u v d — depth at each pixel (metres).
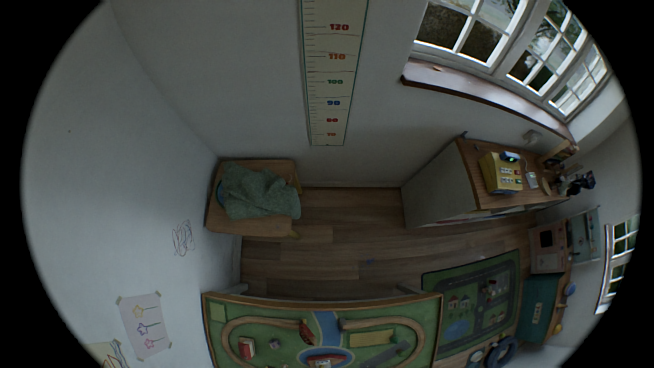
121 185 0.323
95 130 0.198
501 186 0.549
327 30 0.322
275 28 0.307
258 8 0.239
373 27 0.310
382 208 1.360
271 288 1.077
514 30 0.251
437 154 0.931
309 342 0.471
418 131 0.740
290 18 0.283
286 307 0.648
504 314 0.886
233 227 0.777
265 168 0.910
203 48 0.318
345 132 0.760
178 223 0.601
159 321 0.313
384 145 0.865
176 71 0.365
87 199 0.189
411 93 0.530
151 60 0.283
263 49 0.368
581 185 0.446
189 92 0.468
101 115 0.205
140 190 0.407
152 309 0.314
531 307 0.743
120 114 0.278
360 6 0.249
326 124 0.707
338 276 1.138
